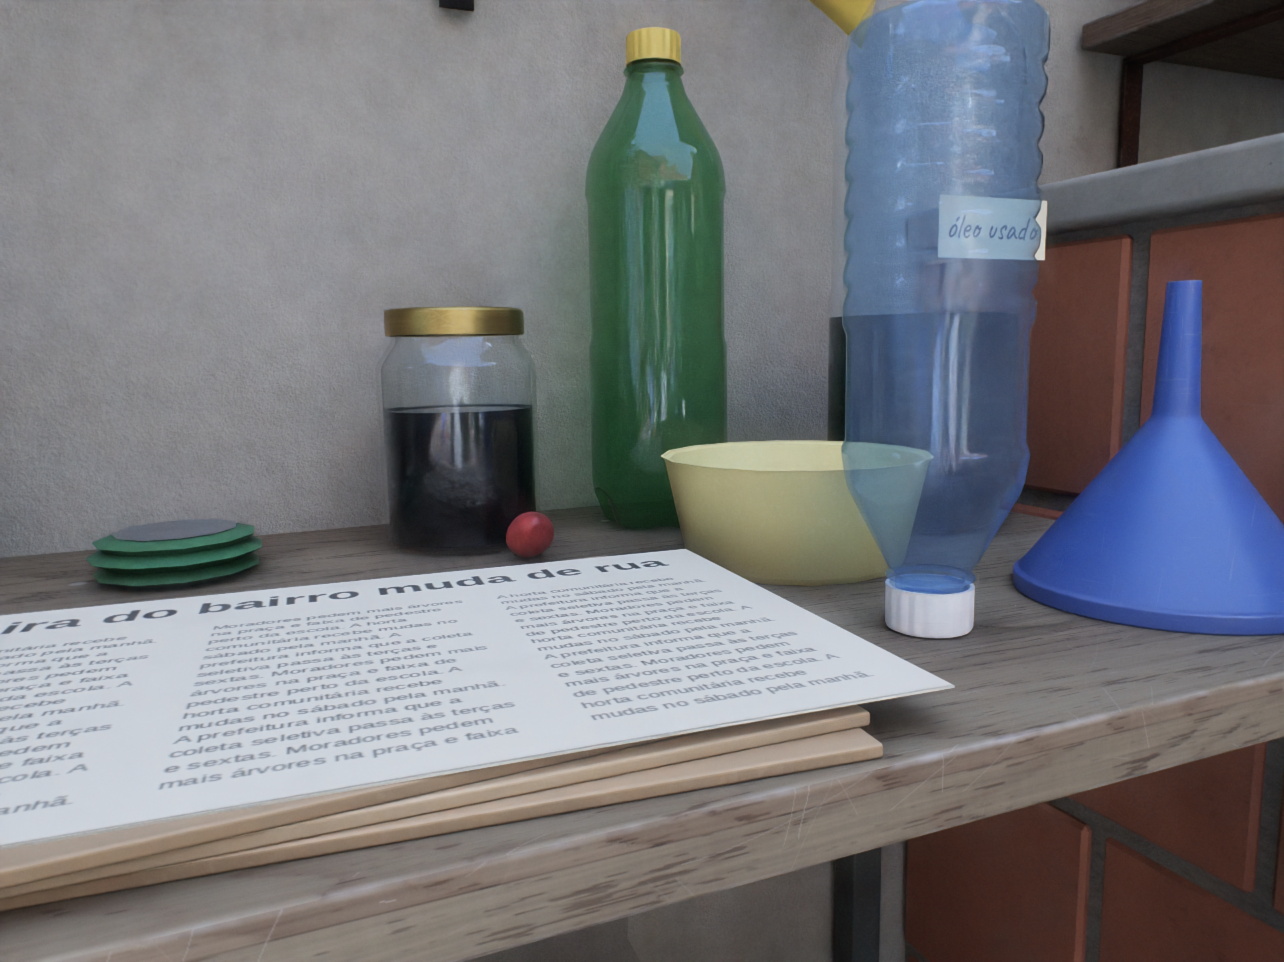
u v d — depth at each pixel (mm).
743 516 393
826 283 668
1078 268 560
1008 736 242
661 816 203
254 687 251
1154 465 353
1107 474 369
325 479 549
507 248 575
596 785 209
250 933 170
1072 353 569
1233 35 694
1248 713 278
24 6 464
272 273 524
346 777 196
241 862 184
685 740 223
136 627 309
